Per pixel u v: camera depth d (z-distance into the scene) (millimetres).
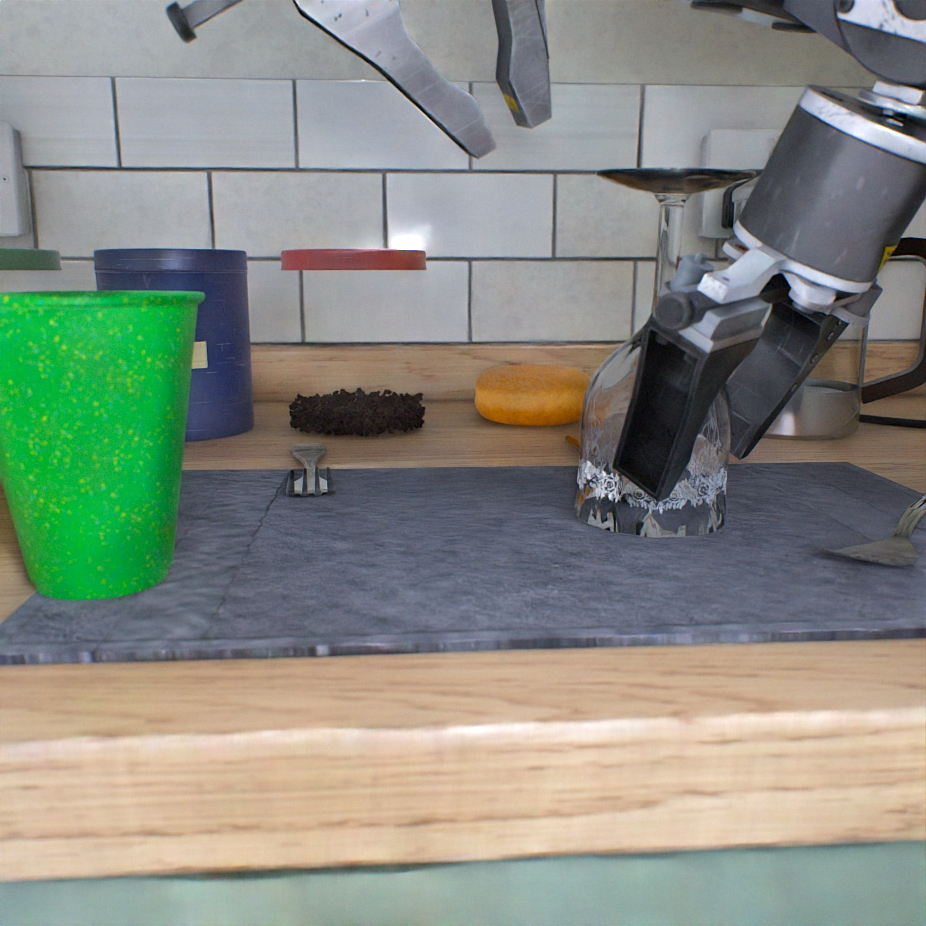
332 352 812
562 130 792
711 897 276
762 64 803
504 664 276
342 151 783
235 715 244
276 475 511
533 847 245
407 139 785
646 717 243
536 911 272
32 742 231
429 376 822
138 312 292
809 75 808
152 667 274
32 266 612
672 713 245
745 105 798
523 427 690
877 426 693
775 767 245
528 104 337
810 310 331
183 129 771
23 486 303
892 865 278
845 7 296
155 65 769
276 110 773
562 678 267
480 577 342
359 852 242
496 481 496
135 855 237
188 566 354
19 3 752
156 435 311
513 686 261
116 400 296
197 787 235
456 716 244
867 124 301
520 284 817
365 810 239
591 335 831
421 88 329
